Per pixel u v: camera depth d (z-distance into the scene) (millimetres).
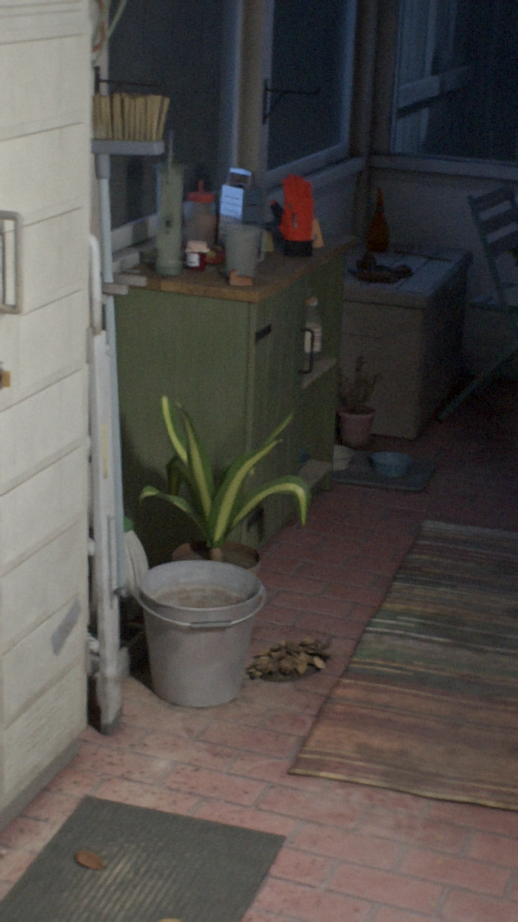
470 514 4840
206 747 3421
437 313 5612
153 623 3544
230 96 4980
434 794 3255
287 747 3434
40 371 2891
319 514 4790
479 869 3021
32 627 3025
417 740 3476
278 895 2913
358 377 5415
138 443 4248
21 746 3051
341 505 4871
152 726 3500
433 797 3251
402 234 6277
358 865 3015
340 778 3306
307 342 4769
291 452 4481
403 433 5520
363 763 3366
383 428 5537
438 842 3103
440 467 5252
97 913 2828
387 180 6235
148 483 4273
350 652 3895
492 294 5653
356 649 3891
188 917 2827
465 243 6200
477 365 6319
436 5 7514
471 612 4136
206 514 3849
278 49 5329
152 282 4081
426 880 2982
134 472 4278
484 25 8159
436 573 4370
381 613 4099
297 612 4106
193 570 3726
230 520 3870
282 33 5343
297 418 4487
